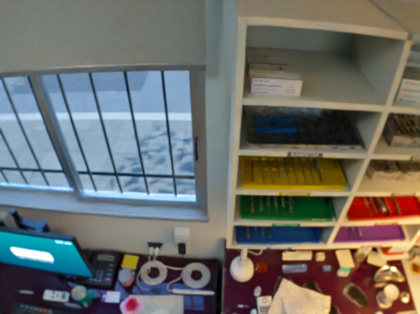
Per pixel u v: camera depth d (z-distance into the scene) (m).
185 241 1.458
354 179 0.810
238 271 1.360
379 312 1.197
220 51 0.882
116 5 0.757
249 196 1.013
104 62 0.870
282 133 0.795
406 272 1.380
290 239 1.041
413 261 1.421
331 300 1.266
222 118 1.038
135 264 1.579
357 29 0.535
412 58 0.761
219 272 1.738
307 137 0.783
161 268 1.568
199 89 0.970
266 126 0.800
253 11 0.566
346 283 1.321
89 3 0.753
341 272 1.330
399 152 0.738
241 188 0.852
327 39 0.823
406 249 1.263
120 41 0.826
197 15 0.770
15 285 1.453
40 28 0.799
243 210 0.971
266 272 1.389
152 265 1.580
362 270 1.363
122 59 0.863
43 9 0.761
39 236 1.133
